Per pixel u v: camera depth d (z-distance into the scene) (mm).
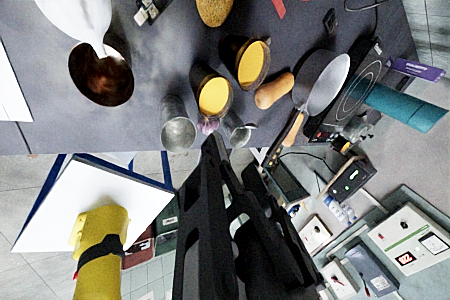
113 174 460
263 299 55
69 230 499
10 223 1129
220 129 439
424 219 921
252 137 532
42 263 1480
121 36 233
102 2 137
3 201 1027
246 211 82
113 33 227
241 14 295
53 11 121
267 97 379
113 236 474
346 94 545
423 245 918
